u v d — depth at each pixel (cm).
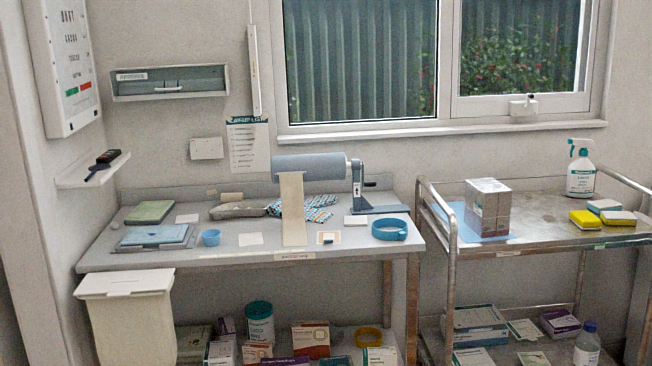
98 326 143.0
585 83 201.4
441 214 180.7
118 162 160.8
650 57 195.4
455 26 190.7
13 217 130.5
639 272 218.2
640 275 217.6
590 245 159.5
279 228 169.6
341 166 170.6
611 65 195.2
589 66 199.1
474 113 201.0
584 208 180.9
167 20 177.9
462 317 202.8
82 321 156.0
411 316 165.2
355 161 173.8
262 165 195.6
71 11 148.0
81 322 155.3
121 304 141.2
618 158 206.8
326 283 212.6
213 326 214.4
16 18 126.5
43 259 134.4
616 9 189.5
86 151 168.0
